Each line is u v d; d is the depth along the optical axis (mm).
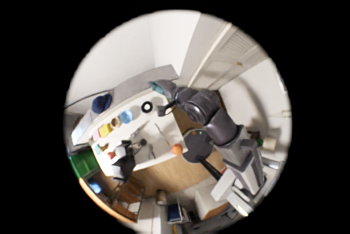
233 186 232
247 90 694
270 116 416
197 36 142
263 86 391
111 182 1013
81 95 498
